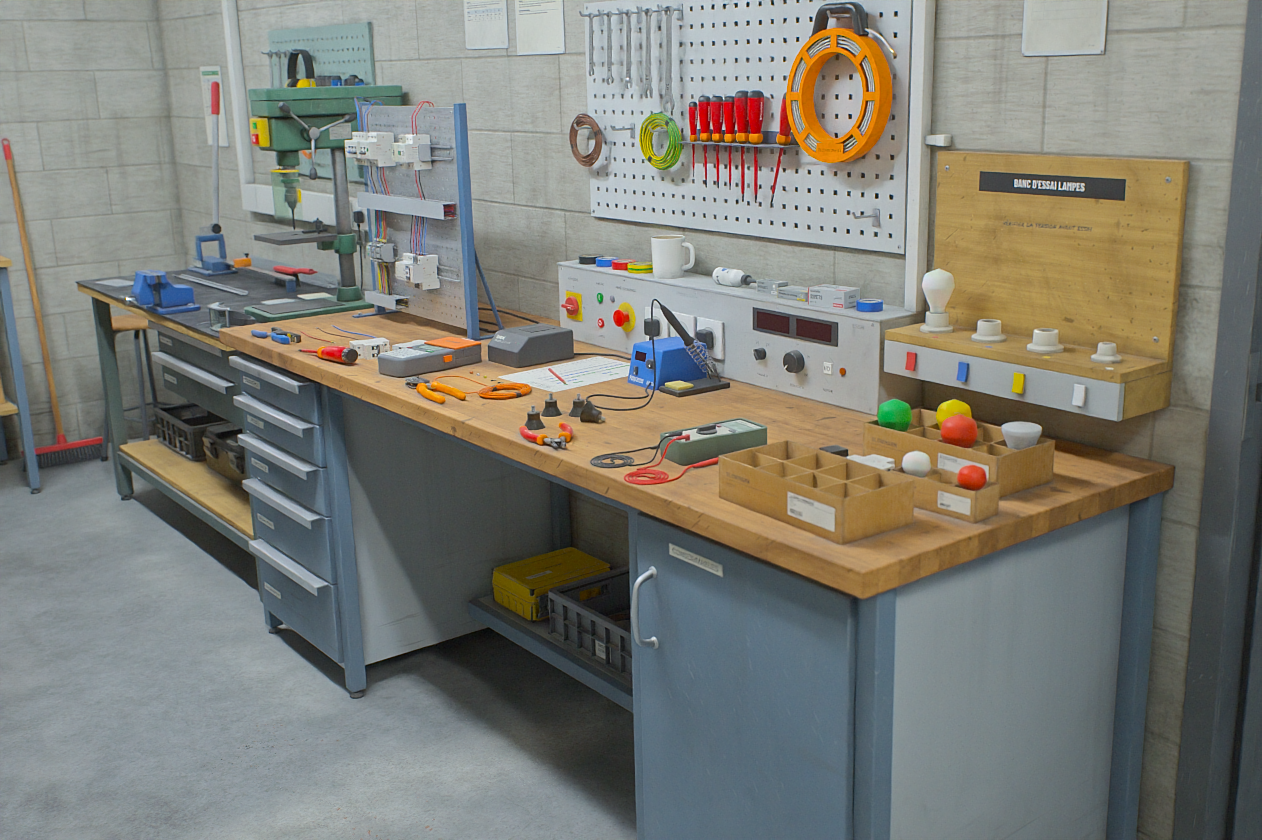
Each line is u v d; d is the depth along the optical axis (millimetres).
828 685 1939
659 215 3205
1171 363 2203
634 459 2344
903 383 2611
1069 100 2276
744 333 2855
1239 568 2200
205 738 3276
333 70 4464
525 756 3150
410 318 3740
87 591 4236
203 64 5424
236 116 5135
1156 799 2387
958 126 2471
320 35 4495
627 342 3202
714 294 2912
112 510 5024
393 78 4170
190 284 4782
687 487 2181
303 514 3396
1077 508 2082
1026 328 2407
